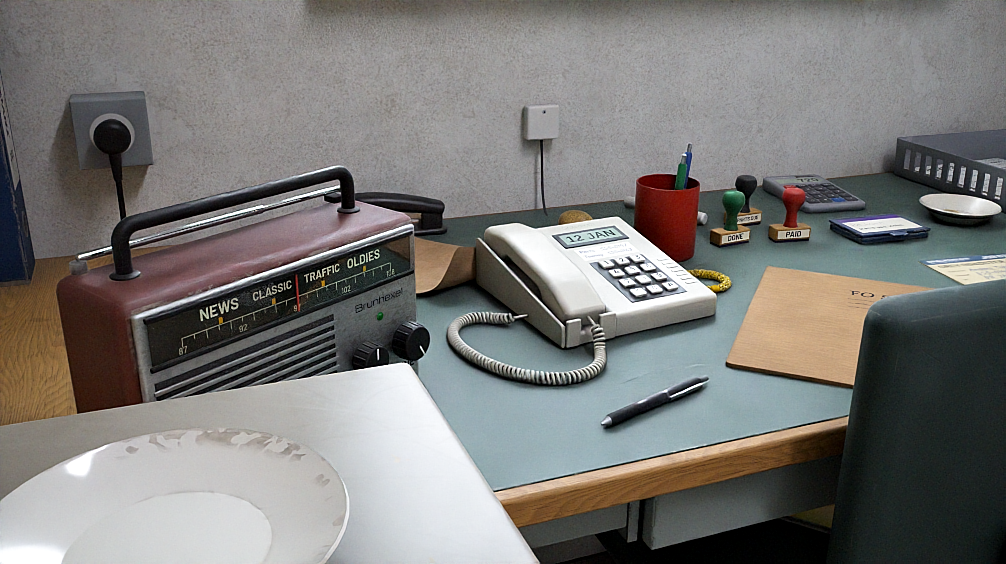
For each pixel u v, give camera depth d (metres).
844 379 0.870
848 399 0.843
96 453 0.414
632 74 1.395
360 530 0.393
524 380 0.865
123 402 0.634
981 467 0.765
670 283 1.009
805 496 0.839
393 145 1.297
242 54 1.184
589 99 1.383
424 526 0.396
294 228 0.761
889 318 0.689
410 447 0.455
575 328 0.927
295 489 0.400
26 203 1.150
